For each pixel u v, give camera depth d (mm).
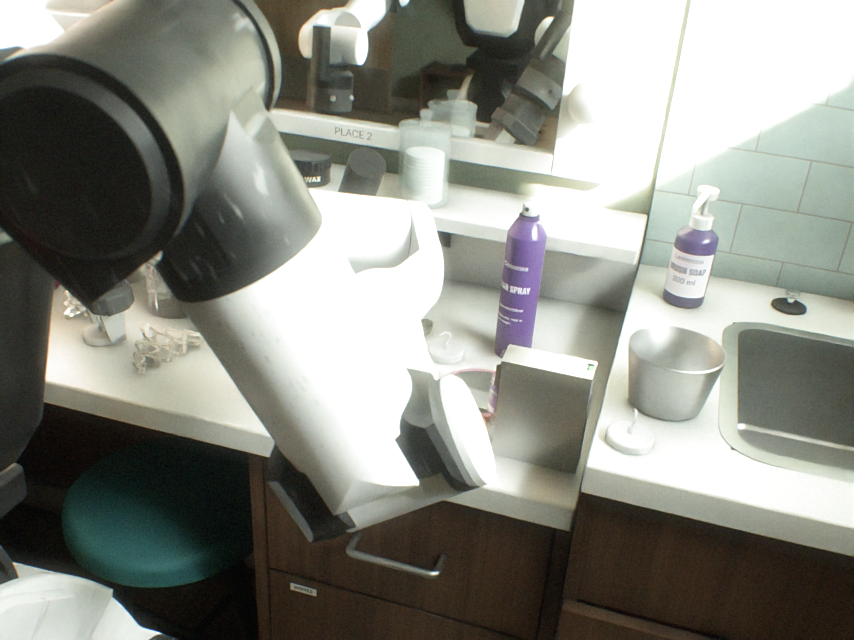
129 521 1296
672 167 1211
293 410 465
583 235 1172
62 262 374
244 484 1389
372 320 486
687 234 1126
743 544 856
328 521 530
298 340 442
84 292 384
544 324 1274
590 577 934
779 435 1174
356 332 463
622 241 1162
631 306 1162
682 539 875
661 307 1165
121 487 1363
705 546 871
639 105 1193
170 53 359
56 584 658
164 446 1462
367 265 750
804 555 842
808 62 1096
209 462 1432
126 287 1081
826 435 1161
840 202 1168
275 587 1139
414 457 505
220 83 385
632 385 927
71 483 1885
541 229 1086
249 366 451
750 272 1251
